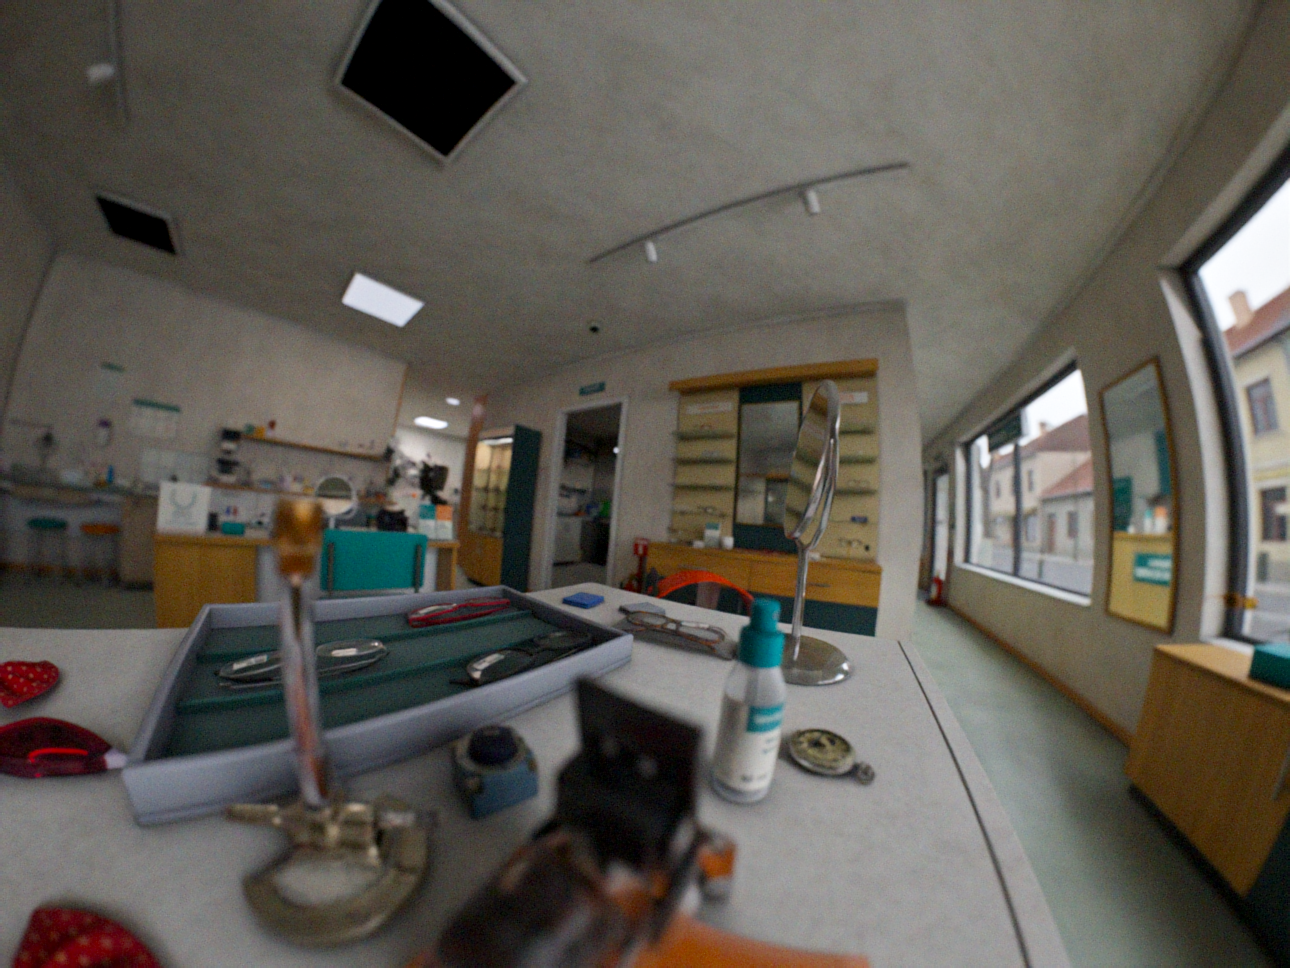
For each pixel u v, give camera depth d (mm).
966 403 3119
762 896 86
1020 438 2124
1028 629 1748
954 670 1792
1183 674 368
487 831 107
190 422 1584
